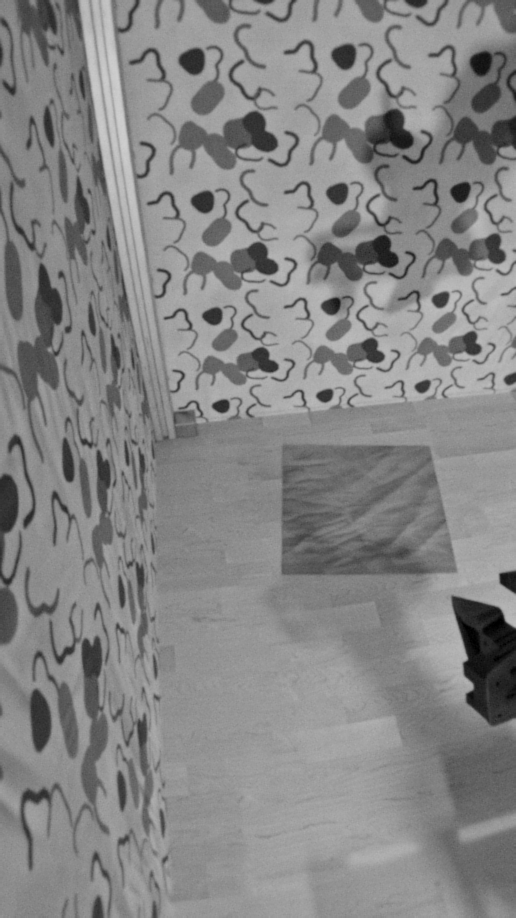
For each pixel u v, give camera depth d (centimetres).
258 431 80.3
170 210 58.7
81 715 27.1
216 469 75.3
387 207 61.7
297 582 63.1
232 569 64.4
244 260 64.4
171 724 51.8
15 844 16.3
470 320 75.0
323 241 64.0
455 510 69.8
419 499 71.1
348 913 39.4
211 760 49.3
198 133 53.1
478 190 61.2
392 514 69.5
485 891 39.9
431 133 55.8
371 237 64.3
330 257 65.6
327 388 80.4
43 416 27.9
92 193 45.3
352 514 69.6
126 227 57.0
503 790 46.1
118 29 44.5
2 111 23.1
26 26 26.2
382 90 52.0
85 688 28.8
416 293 70.8
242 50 47.7
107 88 46.5
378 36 47.9
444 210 62.7
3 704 18.2
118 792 31.3
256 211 60.2
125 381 56.5
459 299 72.2
